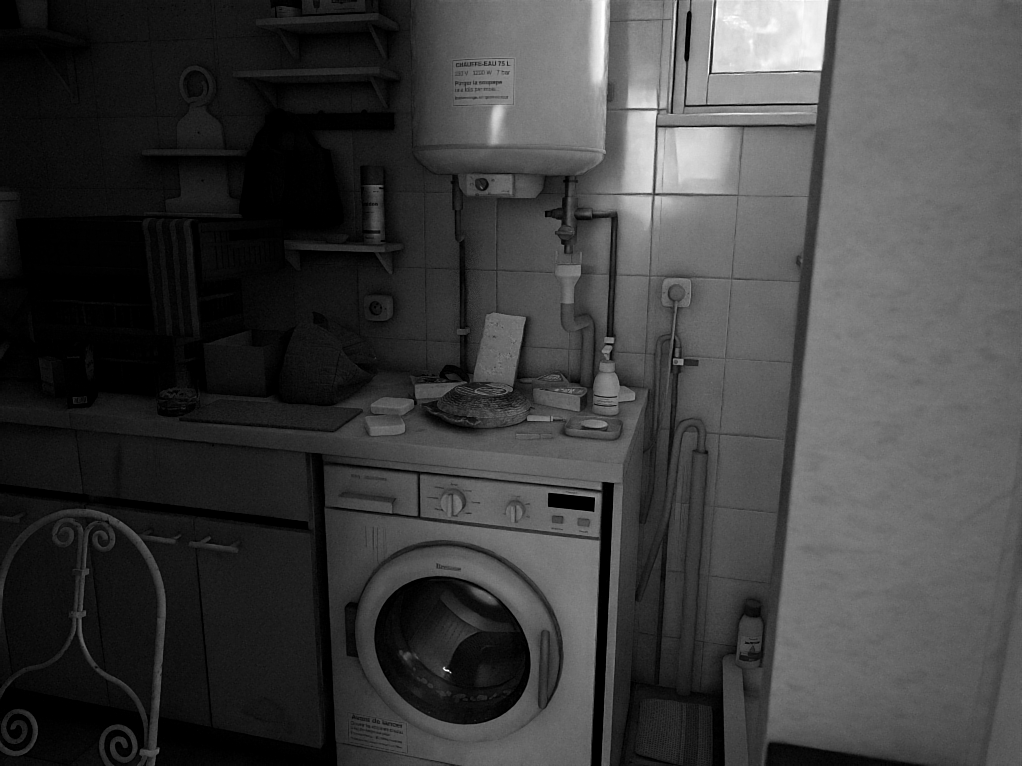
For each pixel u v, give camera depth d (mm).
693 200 1882
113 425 1713
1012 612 389
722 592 2086
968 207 344
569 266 1772
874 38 338
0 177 2363
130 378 1868
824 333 370
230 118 2133
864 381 371
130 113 2206
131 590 1822
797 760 408
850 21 339
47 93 2258
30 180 2339
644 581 2048
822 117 365
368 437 1580
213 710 1842
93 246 1769
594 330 2013
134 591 1820
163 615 1256
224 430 1643
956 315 355
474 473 1546
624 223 1934
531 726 1647
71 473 1788
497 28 1475
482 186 1571
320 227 2139
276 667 1766
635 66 1847
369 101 2026
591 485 1490
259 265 1909
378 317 2112
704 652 2137
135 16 2136
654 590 2133
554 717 1628
